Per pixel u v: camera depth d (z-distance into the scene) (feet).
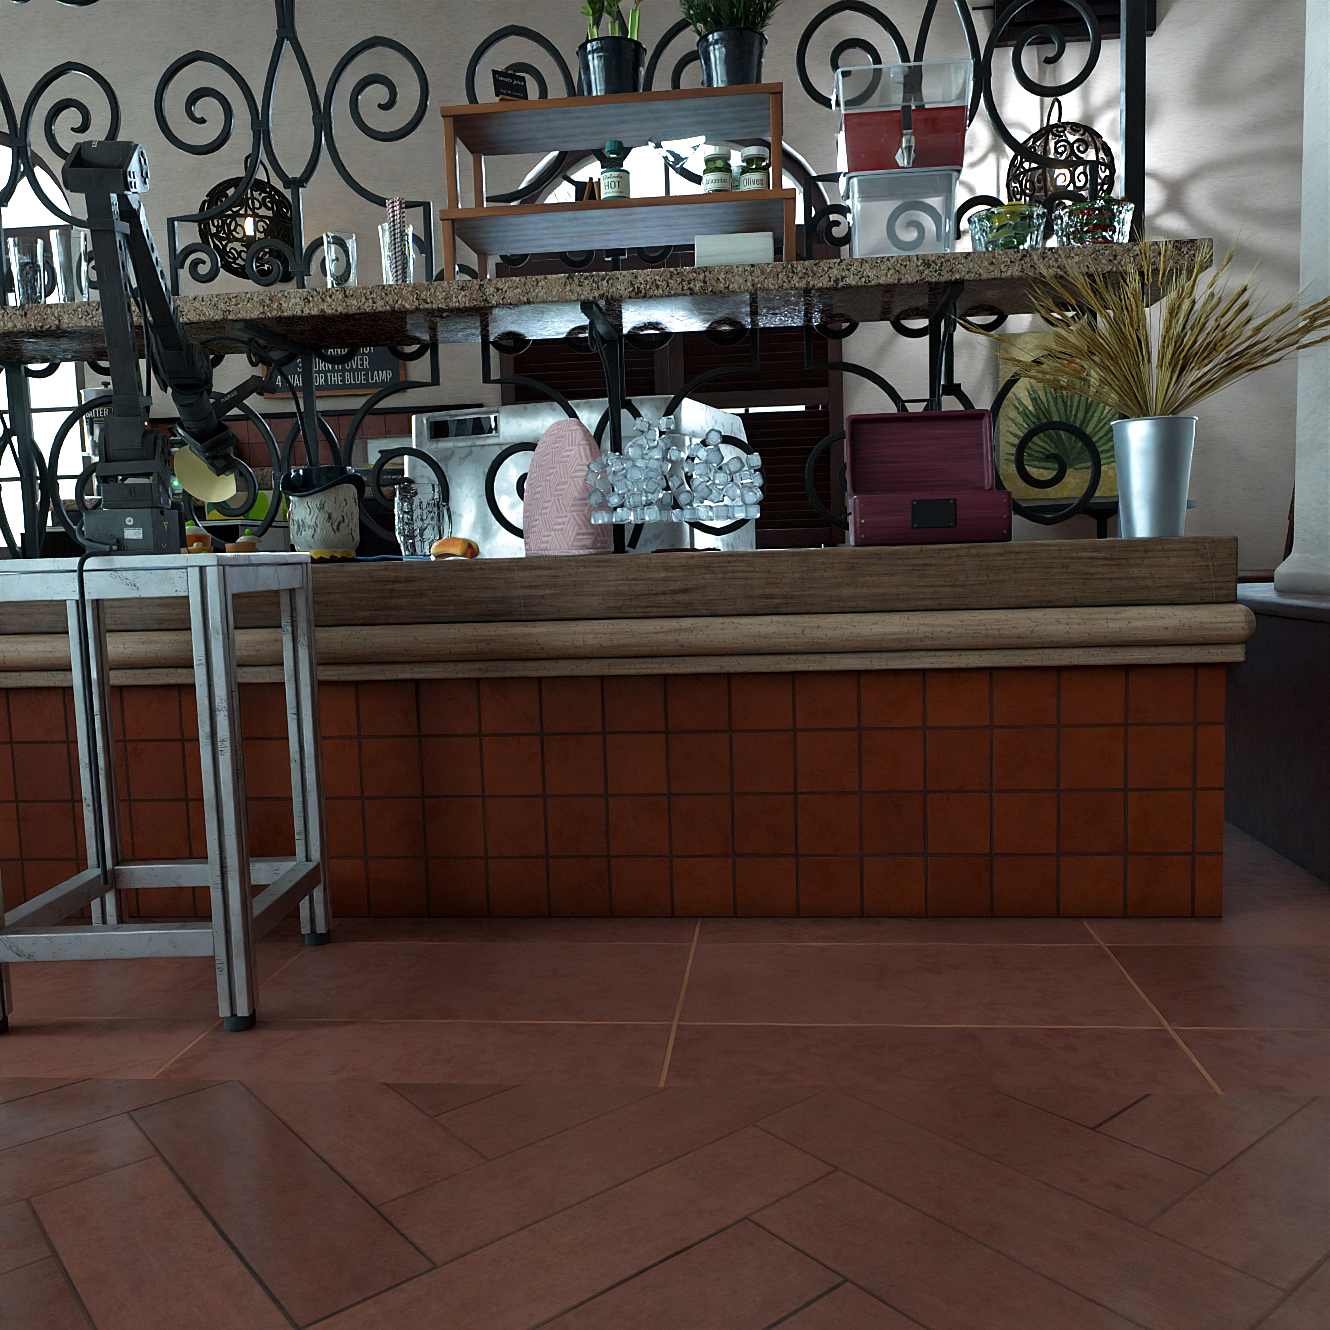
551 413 9.066
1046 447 15.926
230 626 4.991
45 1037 5.078
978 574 6.047
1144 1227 3.428
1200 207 15.543
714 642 6.088
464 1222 3.565
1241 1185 3.632
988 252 6.727
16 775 6.756
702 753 6.349
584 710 6.389
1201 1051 4.581
